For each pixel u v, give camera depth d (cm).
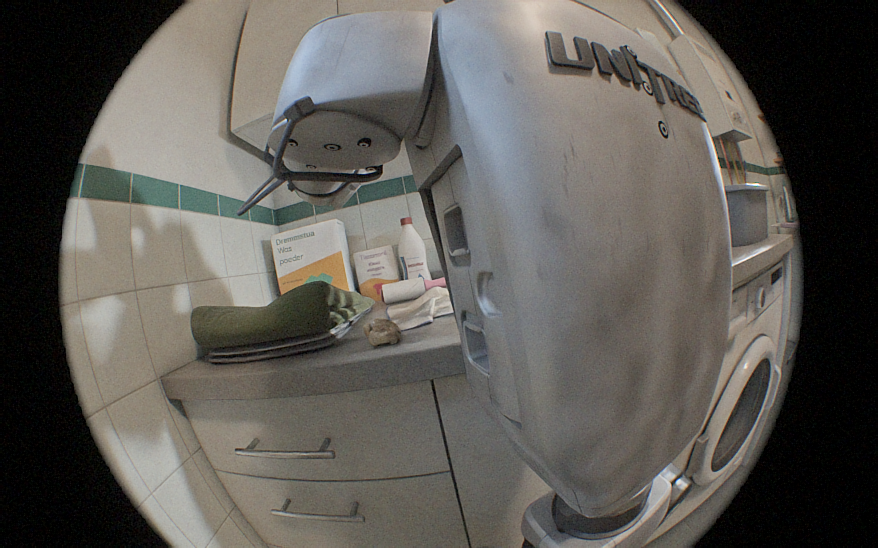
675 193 9.4
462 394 36.7
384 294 73.9
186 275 46.7
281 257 79.9
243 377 33.5
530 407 10.8
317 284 41.7
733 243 46.2
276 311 38.1
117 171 25.7
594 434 9.6
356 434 37.2
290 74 10.9
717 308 11.6
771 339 40.5
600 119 8.3
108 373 21.5
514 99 8.4
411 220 84.8
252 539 37.4
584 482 10.4
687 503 44.6
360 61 9.9
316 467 37.8
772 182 85.8
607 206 8.6
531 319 9.8
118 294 27.4
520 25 7.9
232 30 55.7
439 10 9.8
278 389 33.6
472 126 9.5
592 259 8.8
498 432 37.3
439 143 12.5
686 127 9.8
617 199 8.6
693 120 10.3
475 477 37.9
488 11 8.2
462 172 12.4
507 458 37.7
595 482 10.4
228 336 37.6
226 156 64.8
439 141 12.4
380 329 38.0
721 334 12.3
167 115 38.2
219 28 47.9
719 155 90.9
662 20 82.6
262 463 37.9
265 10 55.2
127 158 28.4
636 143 8.7
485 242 12.1
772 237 40.1
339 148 12.8
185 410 37.3
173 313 41.3
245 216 73.0
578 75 8.1
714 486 45.2
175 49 32.1
